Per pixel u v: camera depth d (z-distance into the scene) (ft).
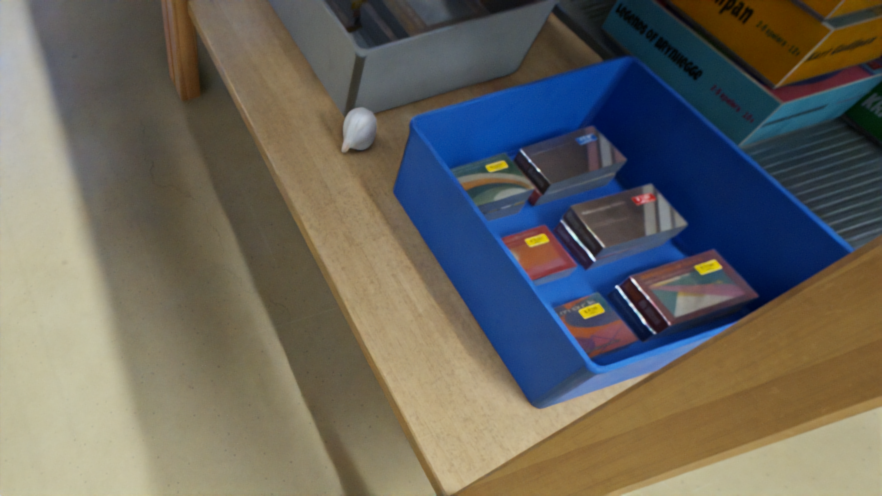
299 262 2.510
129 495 2.074
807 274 1.457
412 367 1.641
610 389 1.562
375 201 1.948
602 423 0.754
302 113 2.187
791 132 2.068
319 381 2.229
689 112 1.626
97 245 2.651
